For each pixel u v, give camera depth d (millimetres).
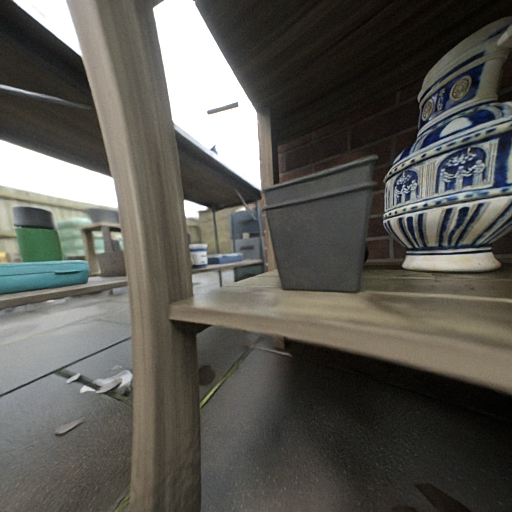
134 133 213
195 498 278
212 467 328
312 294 224
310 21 426
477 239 309
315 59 491
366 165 191
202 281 2558
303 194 223
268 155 609
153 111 235
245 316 174
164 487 237
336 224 210
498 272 313
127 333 914
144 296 219
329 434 362
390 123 565
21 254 657
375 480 307
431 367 115
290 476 309
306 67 506
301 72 514
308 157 672
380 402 427
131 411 455
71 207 3887
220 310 189
